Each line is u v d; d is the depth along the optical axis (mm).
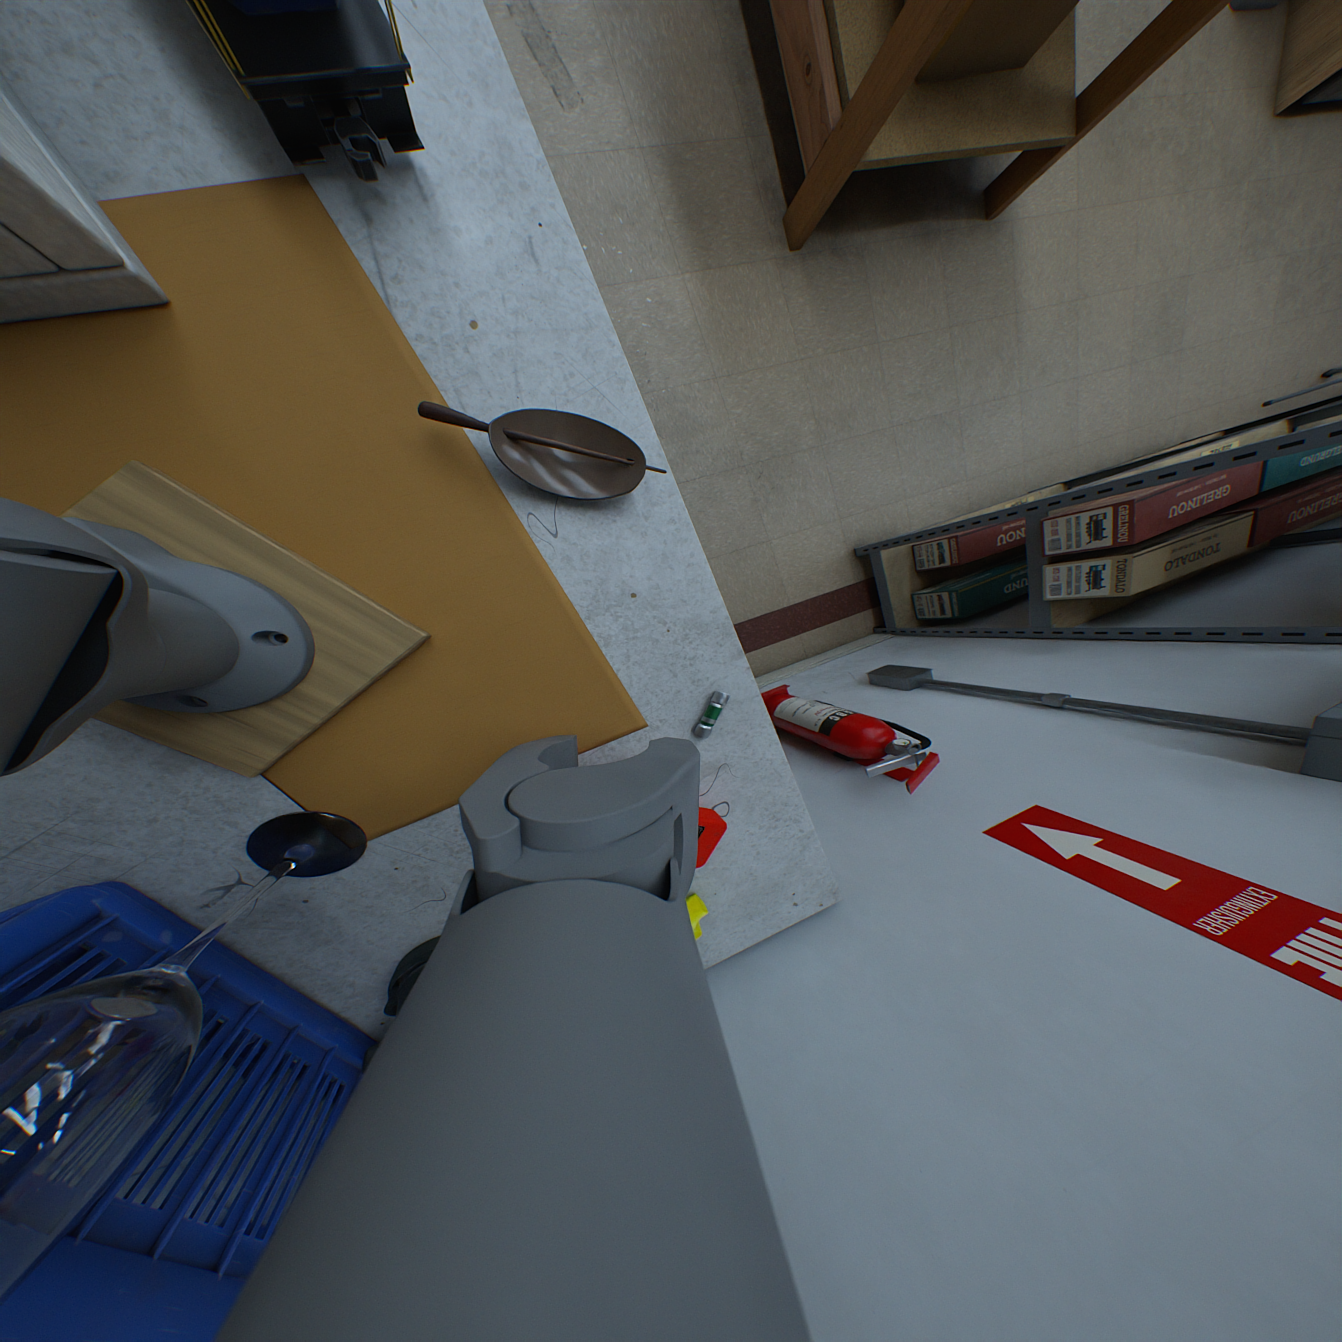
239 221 163
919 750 540
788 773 342
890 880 438
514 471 203
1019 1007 299
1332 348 1662
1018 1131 242
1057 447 1410
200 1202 184
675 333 973
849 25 736
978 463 1336
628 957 64
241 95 154
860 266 1046
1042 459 1407
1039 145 907
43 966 181
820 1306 206
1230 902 321
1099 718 597
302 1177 222
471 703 248
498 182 182
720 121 876
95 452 171
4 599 93
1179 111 1166
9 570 91
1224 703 546
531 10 749
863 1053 301
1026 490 1428
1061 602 901
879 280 1070
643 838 103
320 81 140
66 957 221
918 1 620
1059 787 492
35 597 97
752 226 952
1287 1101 223
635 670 273
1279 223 1390
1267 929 298
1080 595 816
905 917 392
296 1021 256
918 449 1256
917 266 1087
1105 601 943
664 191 885
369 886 266
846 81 761
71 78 143
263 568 189
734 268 967
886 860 465
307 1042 260
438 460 206
